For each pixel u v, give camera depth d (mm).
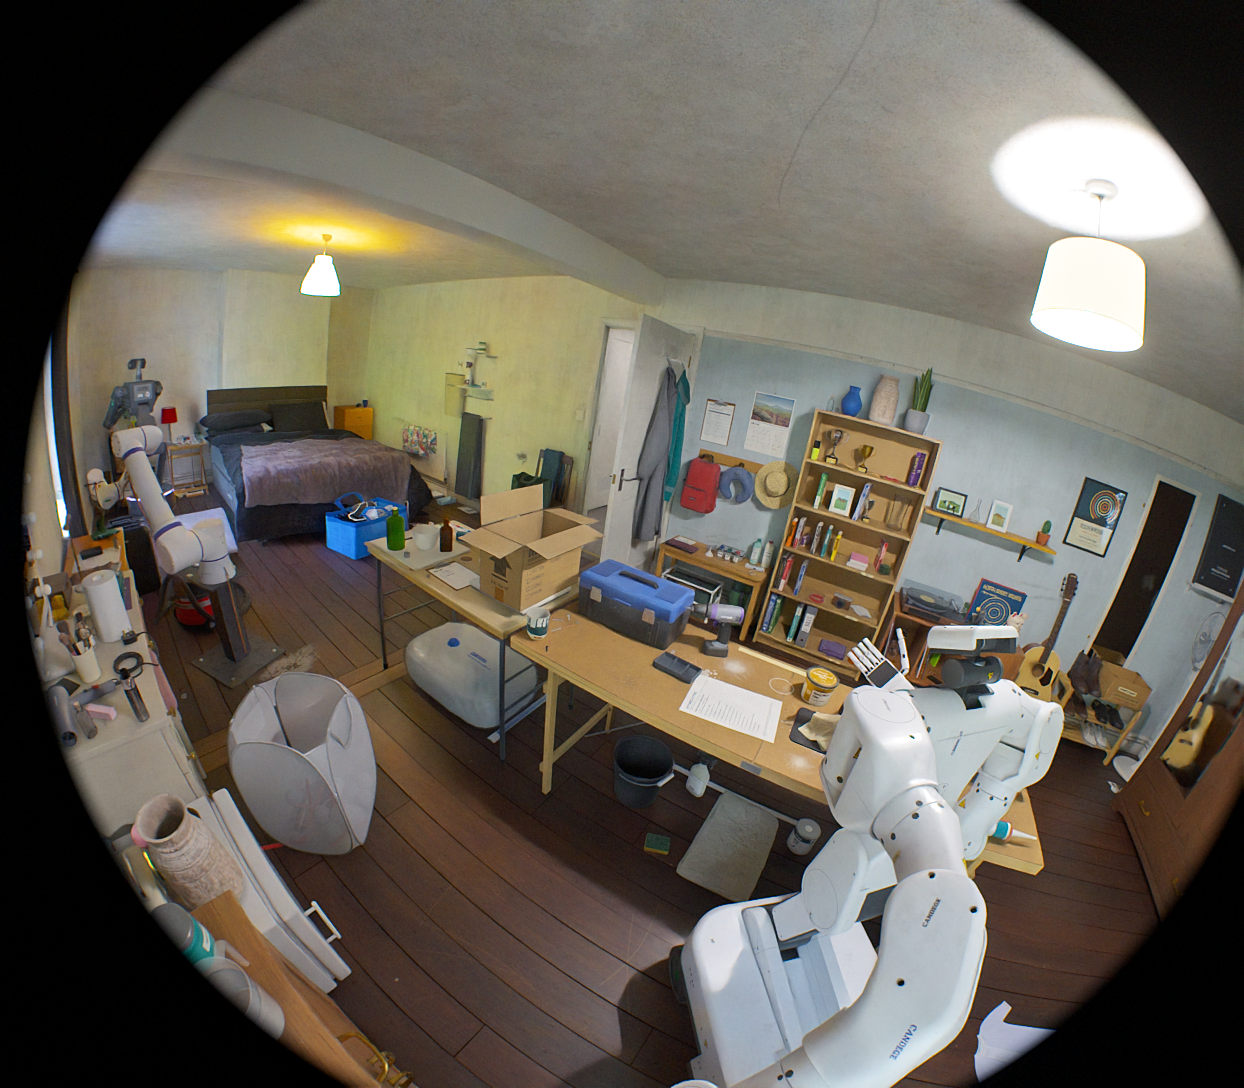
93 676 651
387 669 2121
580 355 3672
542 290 3717
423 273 3864
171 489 2946
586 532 1696
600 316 3500
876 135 882
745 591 3194
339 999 696
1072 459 2140
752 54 689
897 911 281
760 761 1116
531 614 1490
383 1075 310
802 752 1165
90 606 736
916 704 562
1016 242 1151
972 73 528
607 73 832
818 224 1606
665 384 2839
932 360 2452
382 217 2082
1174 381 1554
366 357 5300
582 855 1417
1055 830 1575
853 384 2728
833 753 532
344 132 1021
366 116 978
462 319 4272
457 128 1130
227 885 530
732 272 2677
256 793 942
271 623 2159
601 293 3448
